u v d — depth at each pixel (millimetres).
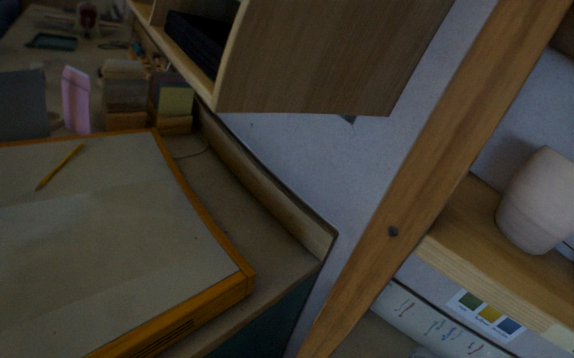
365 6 207
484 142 136
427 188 152
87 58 468
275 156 547
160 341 178
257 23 130
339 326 209
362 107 329
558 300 165
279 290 398
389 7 236
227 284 287
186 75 154
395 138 433
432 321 464
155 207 294
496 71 125
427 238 160
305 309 630
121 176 278
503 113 129
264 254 445
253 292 362
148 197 296
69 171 198
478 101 132
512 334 425
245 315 318
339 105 279
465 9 350
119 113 363
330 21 185
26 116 167
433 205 152
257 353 458
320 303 597
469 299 442
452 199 242
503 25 119
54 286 106
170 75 523
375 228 170
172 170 376
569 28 233
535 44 115
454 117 138
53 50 354
